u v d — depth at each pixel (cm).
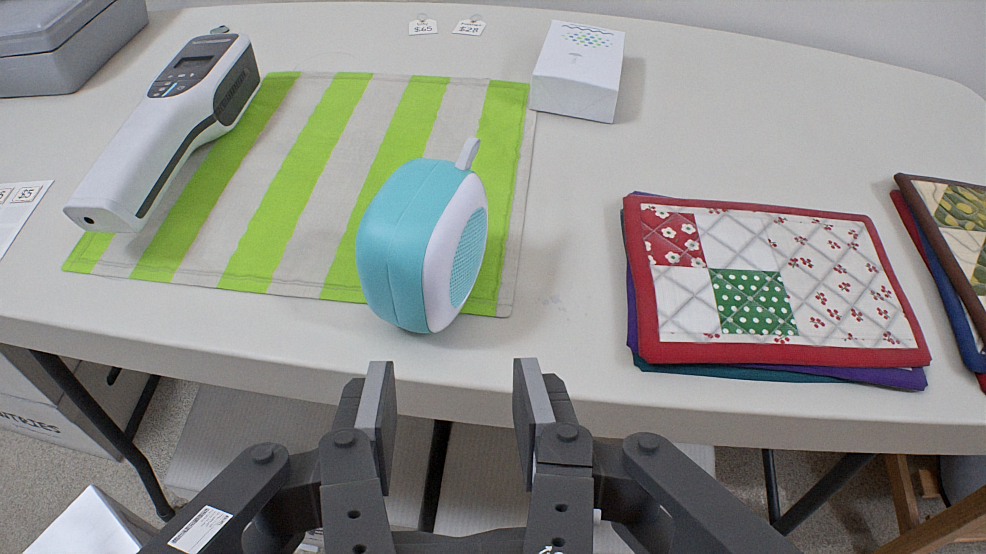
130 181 31.4
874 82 52.5
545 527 9.9
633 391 29.6
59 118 46.2
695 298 31.8
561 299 33.4
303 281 33.7
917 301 33.8
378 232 26.1
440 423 96.0
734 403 29.2
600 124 44.4
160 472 101.2
